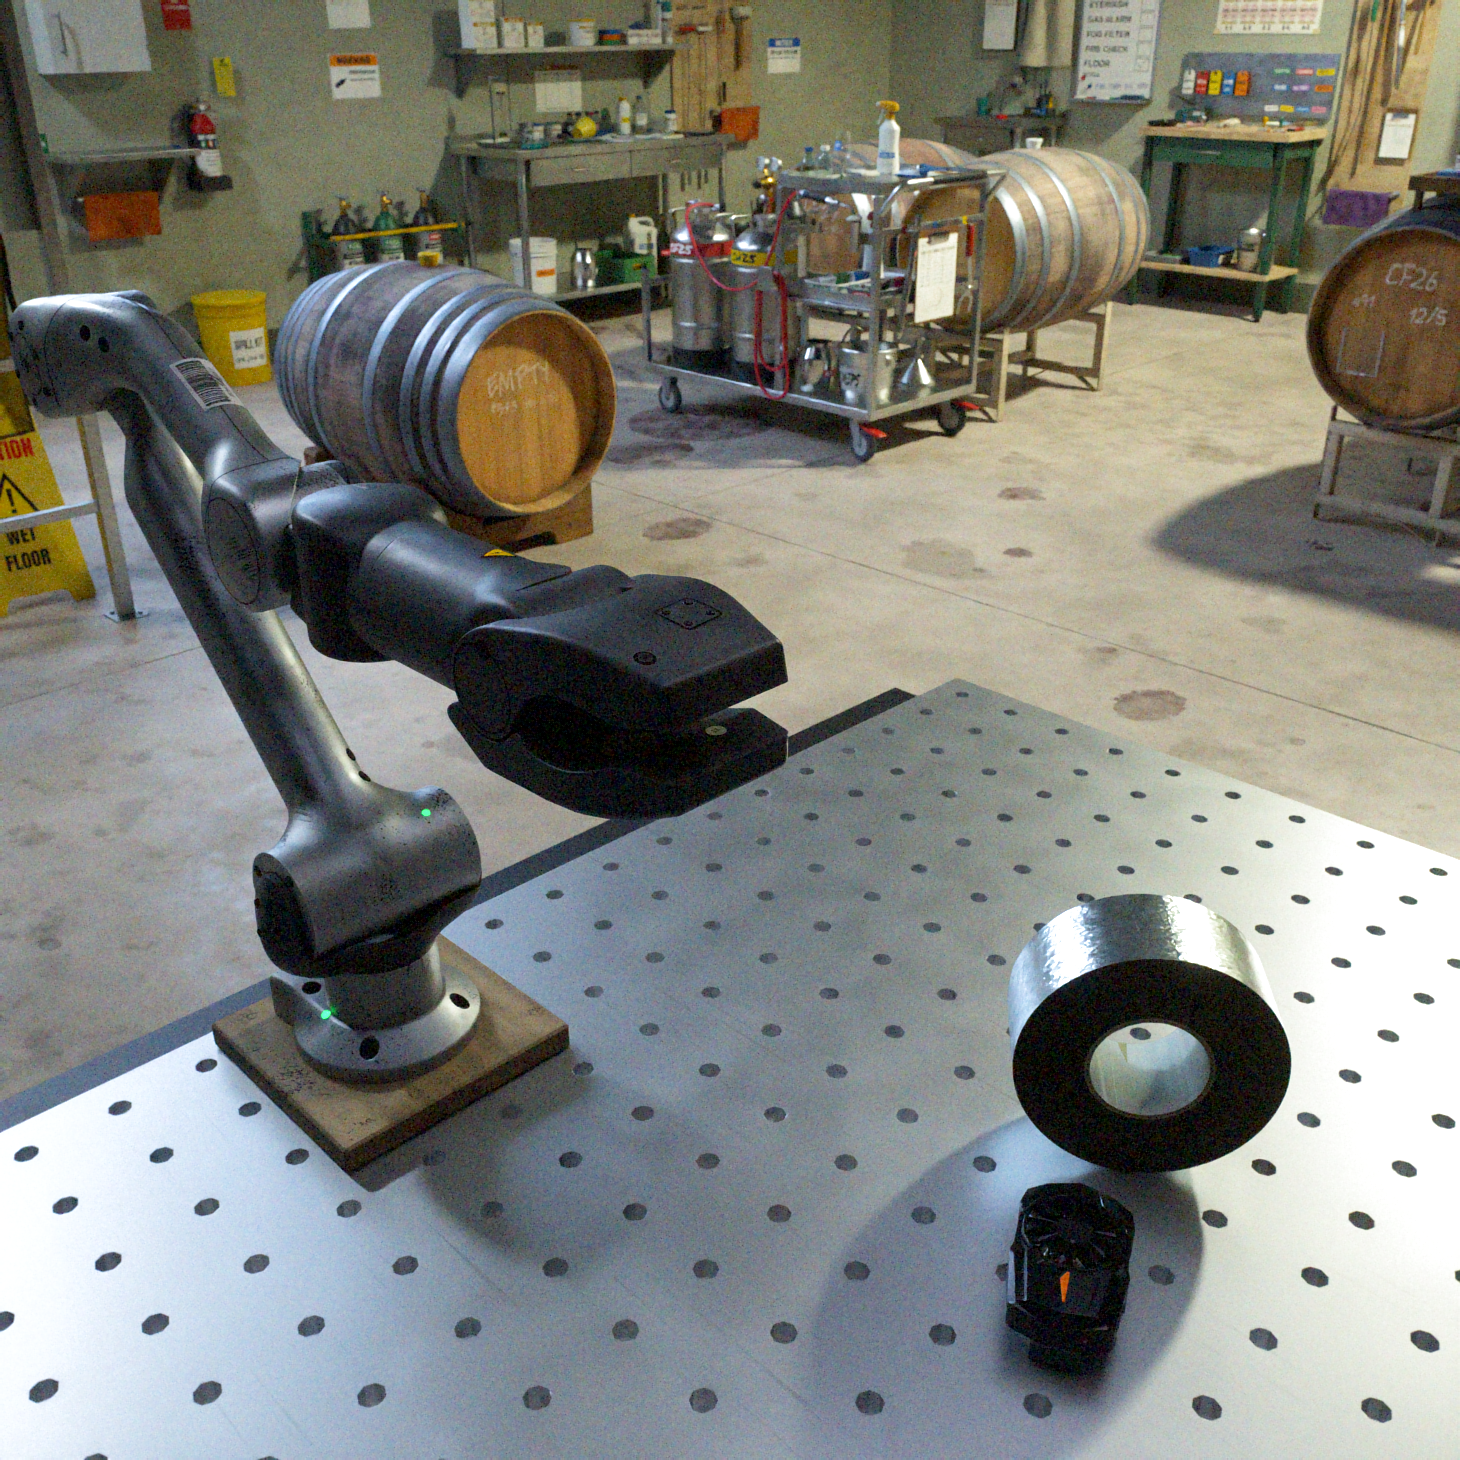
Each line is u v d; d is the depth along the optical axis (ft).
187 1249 2.310
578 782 1.750
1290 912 3.156
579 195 25.180
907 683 11.376
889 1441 1.991
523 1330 2.163
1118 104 26.421
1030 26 26.922
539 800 9.711
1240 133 23.618
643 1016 2.842
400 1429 2.013
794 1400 2.051
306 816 2.521
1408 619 12.508
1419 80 22.706
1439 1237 2.316
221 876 8.874
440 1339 2.149
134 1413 2.039
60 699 11.210
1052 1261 2.125
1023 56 27.177
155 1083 2.672
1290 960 2.996
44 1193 2.423
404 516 2.121
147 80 19.545
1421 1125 2.549
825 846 3.420
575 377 13.384
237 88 20.431
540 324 12.912
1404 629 12.306
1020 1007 2.400
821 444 17.755
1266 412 19.036
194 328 21.074
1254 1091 2.345
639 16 24.898
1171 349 22.657
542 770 1.792
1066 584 13.332
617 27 24.648
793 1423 2.017
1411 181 13.197
